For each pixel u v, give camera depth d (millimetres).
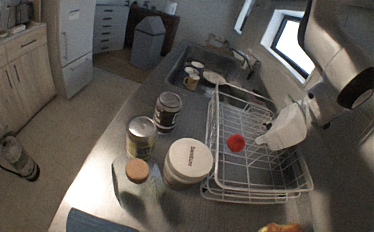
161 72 706
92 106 1379
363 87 101
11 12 468
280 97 667
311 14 163
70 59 1127
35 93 869
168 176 265
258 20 1310
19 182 407
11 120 572
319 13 147
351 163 192
